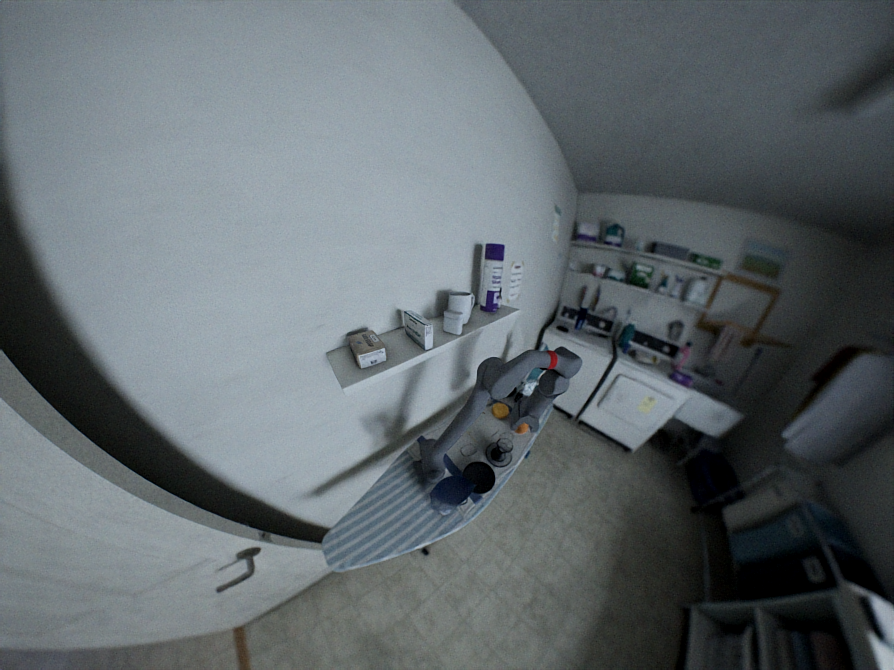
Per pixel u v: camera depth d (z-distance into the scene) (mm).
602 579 369
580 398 1384
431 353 376
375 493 459
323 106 153
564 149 687
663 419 758
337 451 497
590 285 1557
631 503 675
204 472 219
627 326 1110
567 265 1696
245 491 305
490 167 442
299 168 192
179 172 83
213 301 188
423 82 204
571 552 569
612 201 1040
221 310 201
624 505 687
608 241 1154
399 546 323
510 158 478
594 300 1571
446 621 377
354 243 318
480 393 368
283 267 251
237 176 140
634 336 1178
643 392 878
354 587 509
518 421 493
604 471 973
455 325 424
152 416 135
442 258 481
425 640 296
